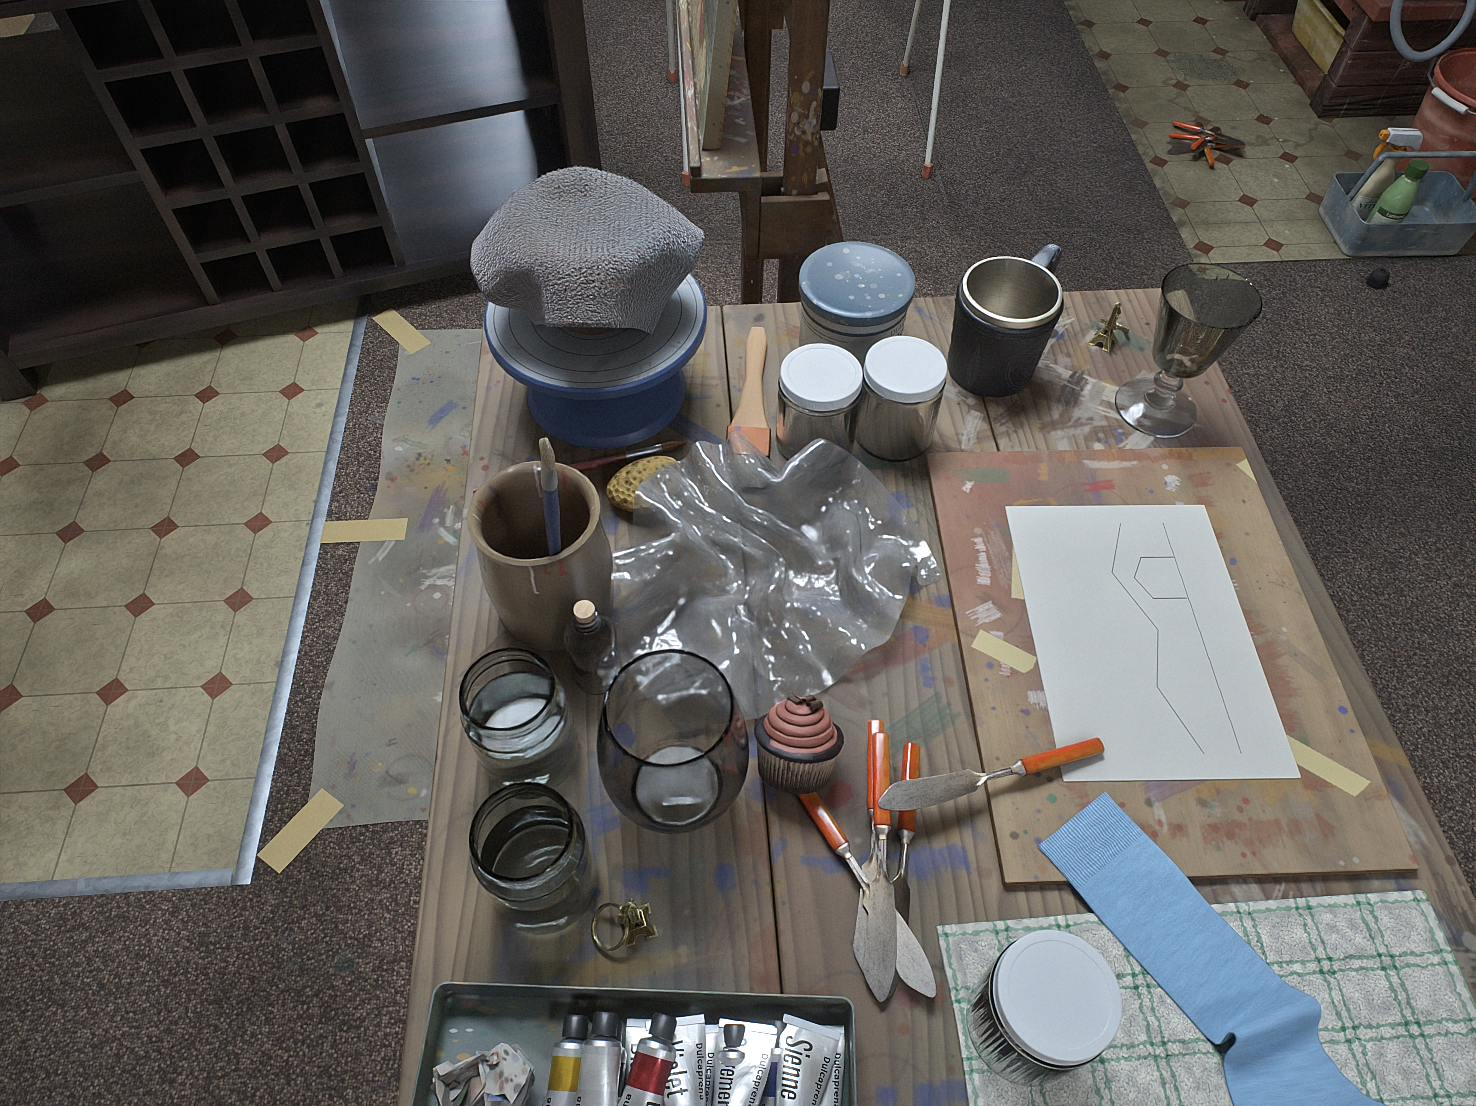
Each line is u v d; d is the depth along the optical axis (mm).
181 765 1556
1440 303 2204
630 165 2458
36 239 2114
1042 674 805
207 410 1979
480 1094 603
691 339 887
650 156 2481
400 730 1593
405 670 1654
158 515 1831
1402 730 1615
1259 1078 644
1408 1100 640
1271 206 2390
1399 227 2214
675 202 2377
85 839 1488
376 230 2144
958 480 921
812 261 968
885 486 927
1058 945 602
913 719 792
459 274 2221
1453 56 2335
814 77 1005
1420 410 2020
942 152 2505
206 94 1792
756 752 775
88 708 1609
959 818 747
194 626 1698
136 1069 1316
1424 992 677
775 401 987
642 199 838
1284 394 2041
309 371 2043
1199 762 764
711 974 682
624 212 832
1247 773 759
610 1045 618
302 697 1626
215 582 1749
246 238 1938
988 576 860
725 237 2305
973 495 911
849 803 752
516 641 829
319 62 1856
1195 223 2350
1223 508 906
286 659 1662
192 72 1737
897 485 928
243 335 2101
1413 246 2263
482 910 704
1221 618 837
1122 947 692
